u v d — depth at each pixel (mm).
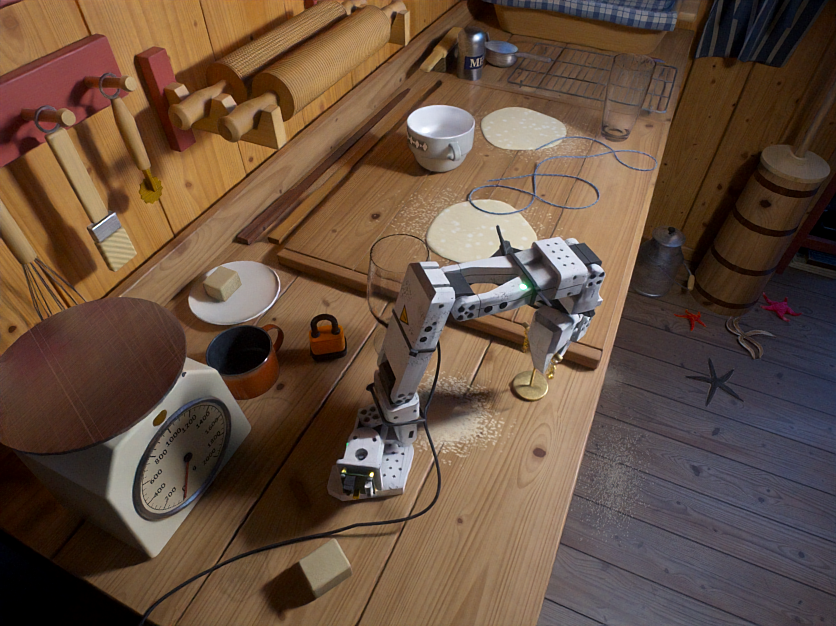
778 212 1586
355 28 769
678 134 1791
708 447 1532
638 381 1690
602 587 1277
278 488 592
